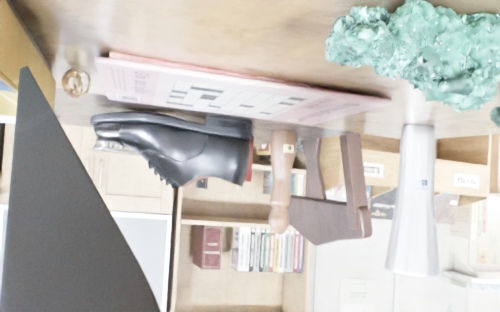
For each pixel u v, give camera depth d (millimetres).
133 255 57
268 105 528
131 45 367
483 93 235
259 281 2844
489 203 3526
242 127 826
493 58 234
